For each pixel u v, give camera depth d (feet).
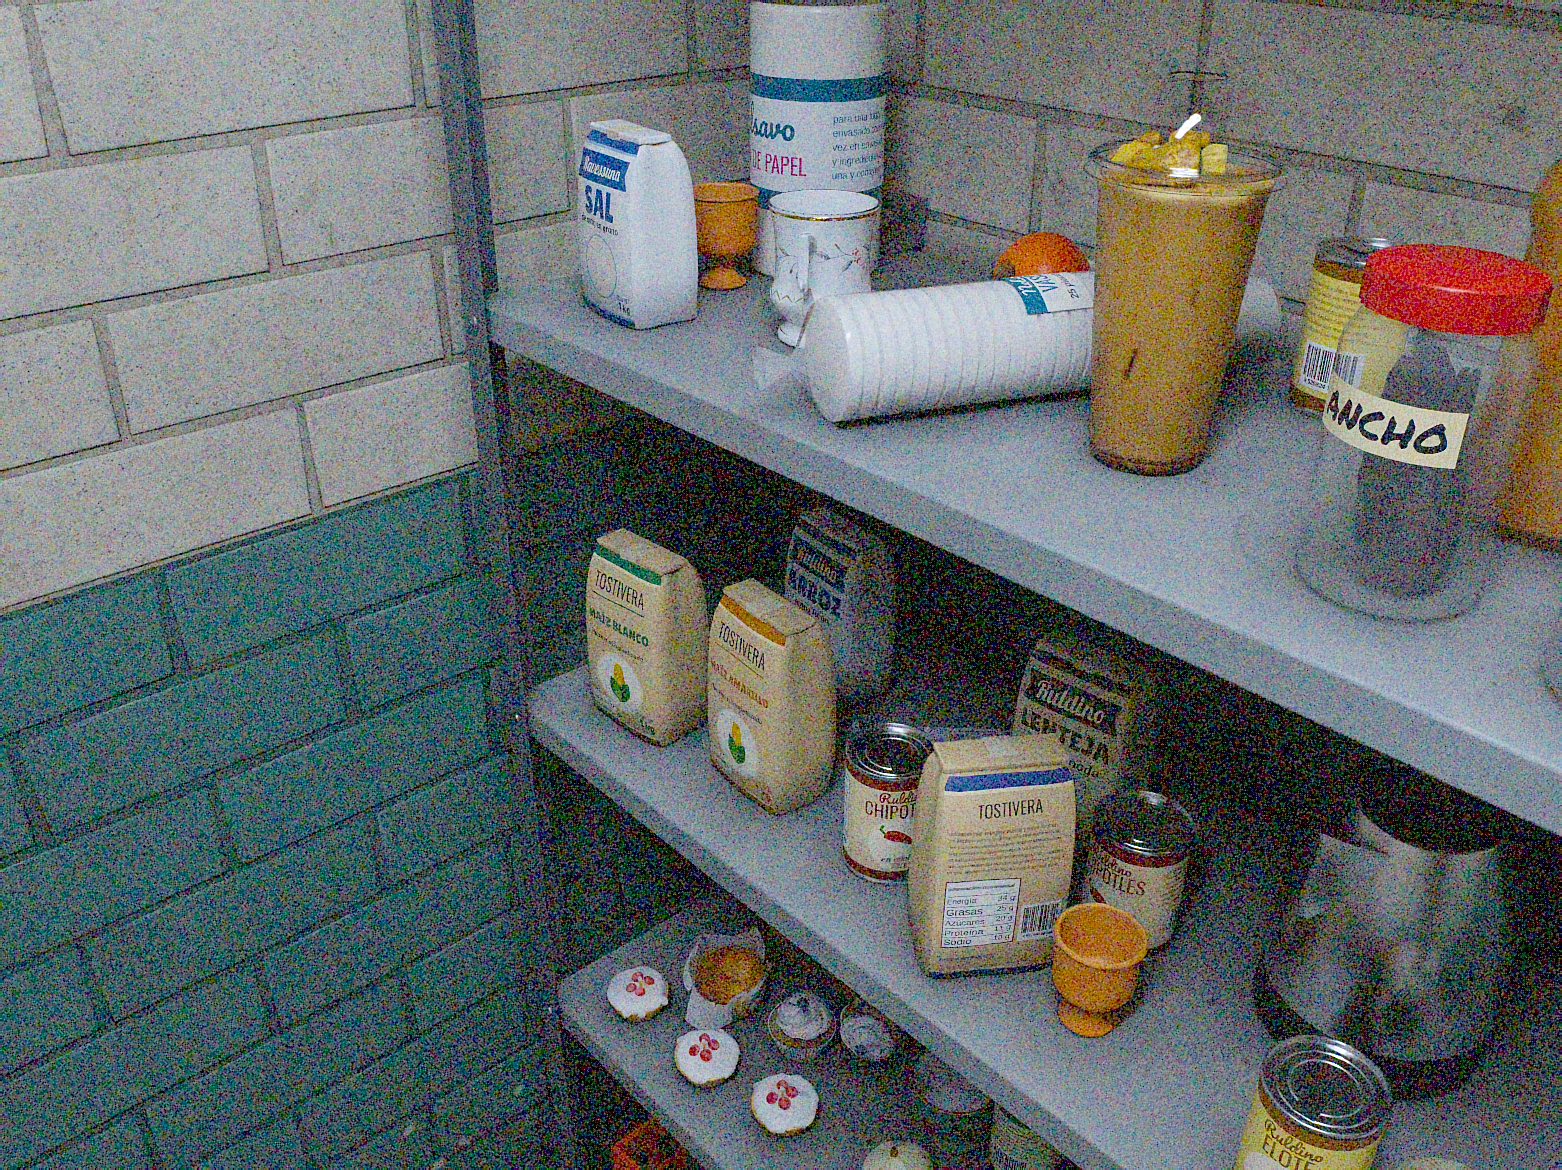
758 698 3.620
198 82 3.200
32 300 3.129
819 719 3.692
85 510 3.398
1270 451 2.748
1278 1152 2.492
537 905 4.665
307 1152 4.760
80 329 3.226
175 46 3.134
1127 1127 2.838
